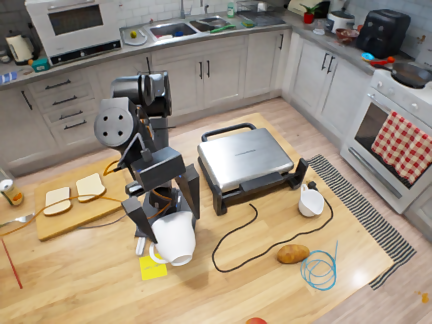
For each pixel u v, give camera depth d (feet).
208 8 7.947
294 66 8.263
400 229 5.913
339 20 6.665
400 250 5.504
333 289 2.280
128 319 2.096
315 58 7.294
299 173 2.904
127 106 1.159
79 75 5.898
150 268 2.434
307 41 7.298
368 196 6.646
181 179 1.483
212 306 2.202
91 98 6.435
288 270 2.432
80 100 6.323
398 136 5.205
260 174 2.831
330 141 8.152
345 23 6.668
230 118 8.905
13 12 5.687
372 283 5.000
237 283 2.352
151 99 1.631
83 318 2.075
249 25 7.041
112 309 2.148
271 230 2.743
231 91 8.453
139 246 2.531
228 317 2.135
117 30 5.626
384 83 5.363
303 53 7.683
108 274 2.377
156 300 2.227
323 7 7.817
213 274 2.414
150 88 1.599
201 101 8.170
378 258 2.474
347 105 6.792
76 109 6.459
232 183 2.747
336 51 6.300
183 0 7.427
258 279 2.377
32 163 7.044
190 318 2.125
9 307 2.102
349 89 6.536
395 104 5.265
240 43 7.321
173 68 6.947
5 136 5.947
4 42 6.000
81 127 6.886
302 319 2.105
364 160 6.632
